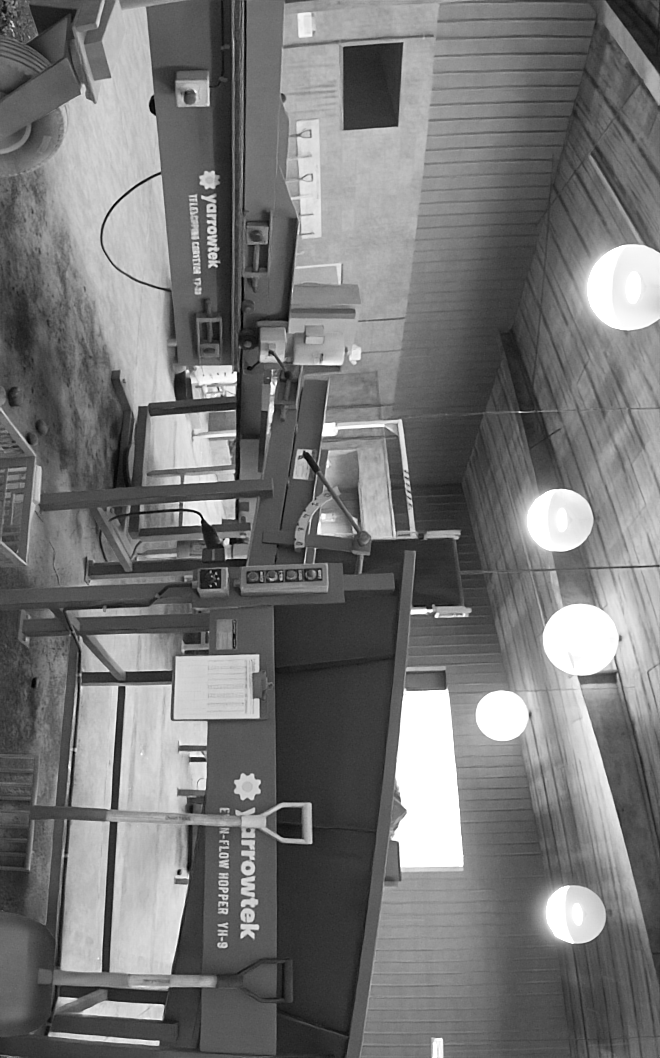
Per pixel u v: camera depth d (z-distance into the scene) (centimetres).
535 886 1318.2
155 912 513.9
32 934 194.9
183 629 279.7
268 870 207.0
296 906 221.5
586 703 948.8
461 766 1432.8
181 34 184.2
